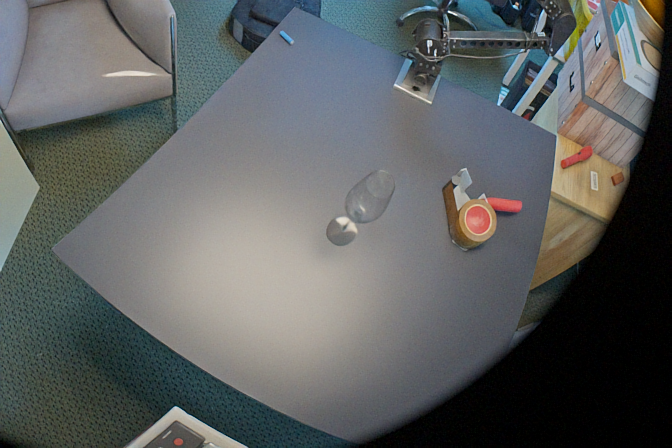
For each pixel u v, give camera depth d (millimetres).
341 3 2571
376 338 558
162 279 700
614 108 756
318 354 552
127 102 1588
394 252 706
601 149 822
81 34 1641
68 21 1696
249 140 962
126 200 841
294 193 847
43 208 1545
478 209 700
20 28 1545
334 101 1043
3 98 1390
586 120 851
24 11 1630
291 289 672
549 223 843
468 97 1016
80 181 1659
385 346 539
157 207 829
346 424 414
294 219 797
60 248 741
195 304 657
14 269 1313
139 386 978
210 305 655
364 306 620
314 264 711
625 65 642
